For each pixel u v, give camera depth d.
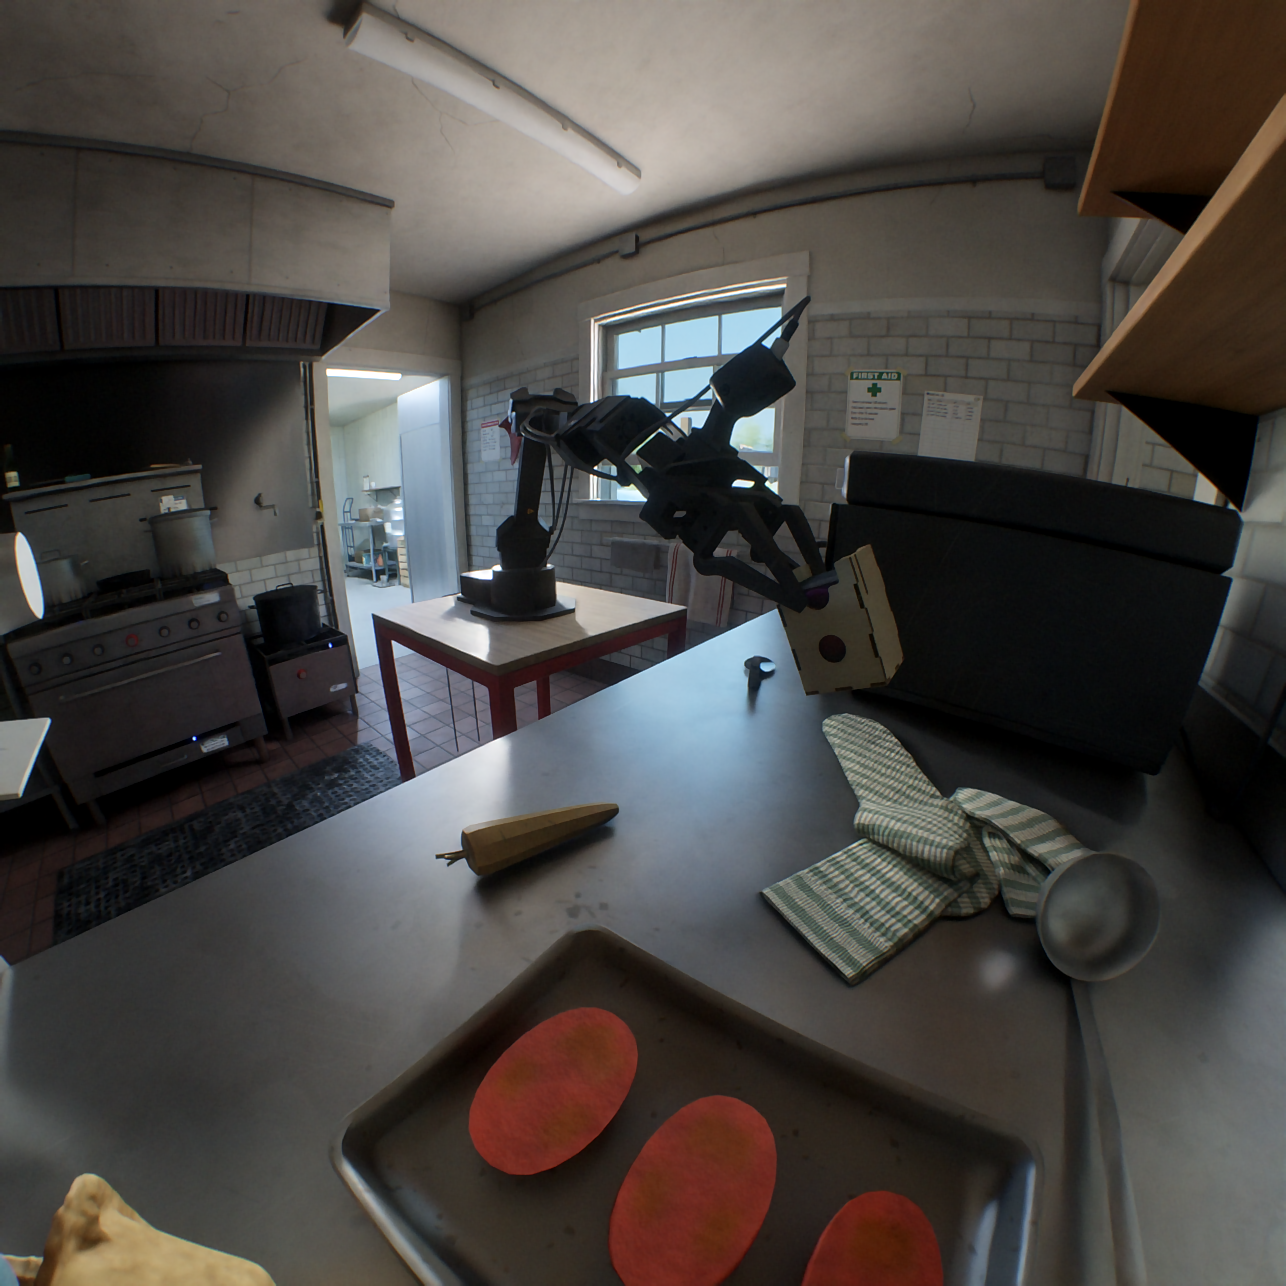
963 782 0.386
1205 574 0.274
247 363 1.938
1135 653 0.339
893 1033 0.186
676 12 0.638
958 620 0.462
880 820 0.311
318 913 0.254
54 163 0.574
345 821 0.340
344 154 1.101
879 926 0.244
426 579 3.902
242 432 2.053
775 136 1.098
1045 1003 0.180
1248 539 0.351
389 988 0.214
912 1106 0.138
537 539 0.883
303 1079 0.160
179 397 1.737
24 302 0.923
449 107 0.969
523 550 0.882
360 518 6.445
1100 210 0.368
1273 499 0.297
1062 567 0.372
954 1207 0.107
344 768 1.995
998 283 1.094
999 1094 0.144
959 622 0.462
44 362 1.154
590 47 0.767
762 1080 0.172
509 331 2.576
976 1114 0.124
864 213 1.264
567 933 0.229
